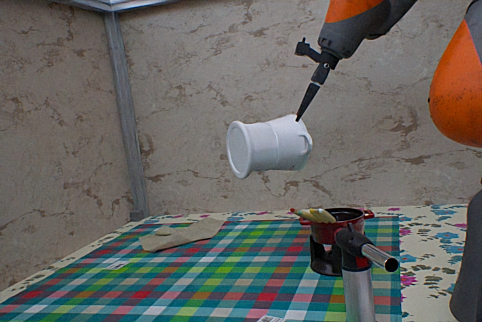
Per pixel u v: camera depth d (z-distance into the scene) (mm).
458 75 747
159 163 1815
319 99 1587
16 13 1348
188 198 1803
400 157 1539
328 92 1574
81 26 1613
